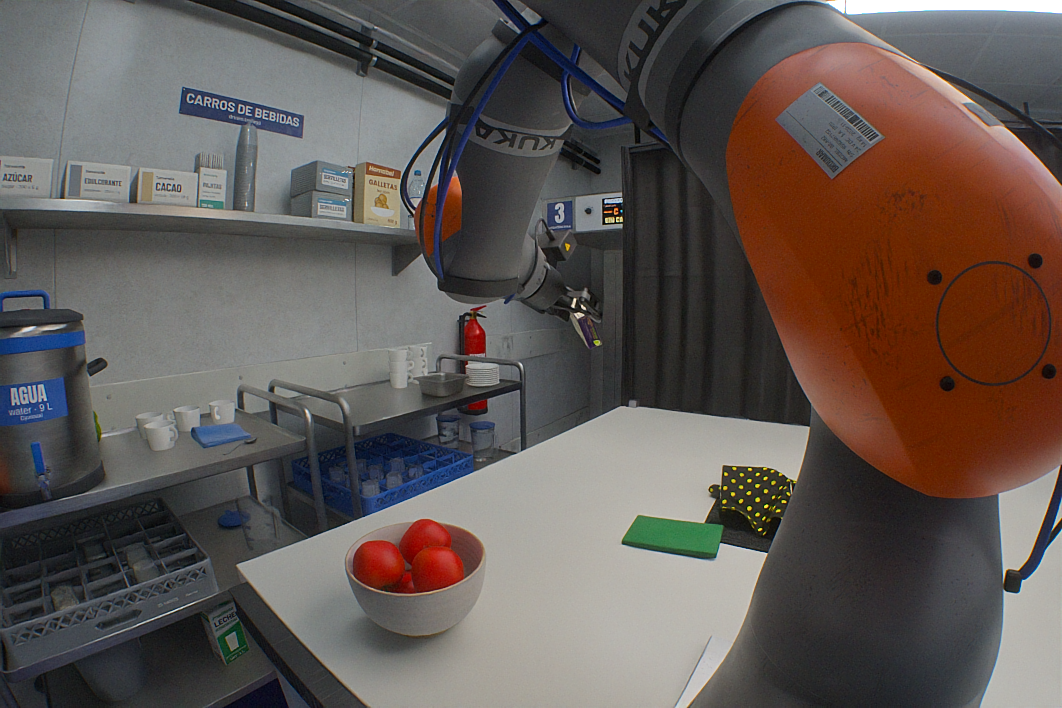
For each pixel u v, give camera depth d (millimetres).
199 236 1258
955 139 111
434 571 416
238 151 1229
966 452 114
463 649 431
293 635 423
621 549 647
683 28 209
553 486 894
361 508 1205
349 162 1755
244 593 482
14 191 612
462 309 2450
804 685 185
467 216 489
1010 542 488
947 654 148
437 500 819
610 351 3251
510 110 402
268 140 1428
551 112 413
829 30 159
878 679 157
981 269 101
